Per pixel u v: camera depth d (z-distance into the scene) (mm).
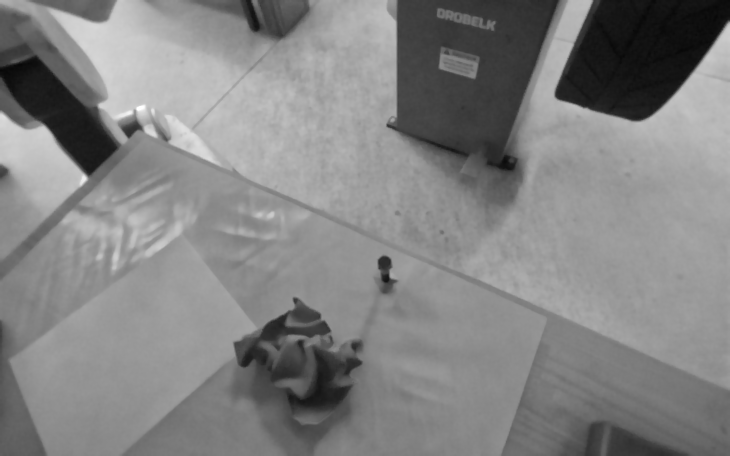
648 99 1007
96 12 566
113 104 2066
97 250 590
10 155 1933
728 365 1223
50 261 586
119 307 538
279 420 454
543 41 1143
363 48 2141
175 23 2406
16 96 834
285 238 575
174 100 2044
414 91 1545
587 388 448
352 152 1773
